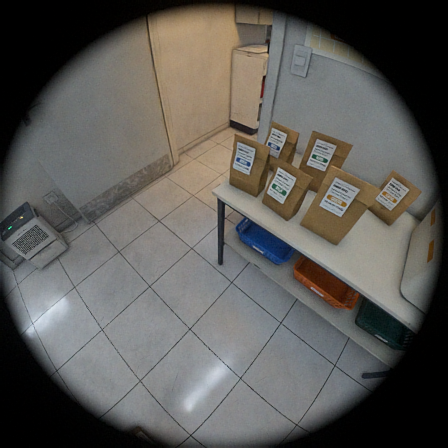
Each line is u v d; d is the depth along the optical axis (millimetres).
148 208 1762
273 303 1279
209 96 2057
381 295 572
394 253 659
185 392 991
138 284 1355
